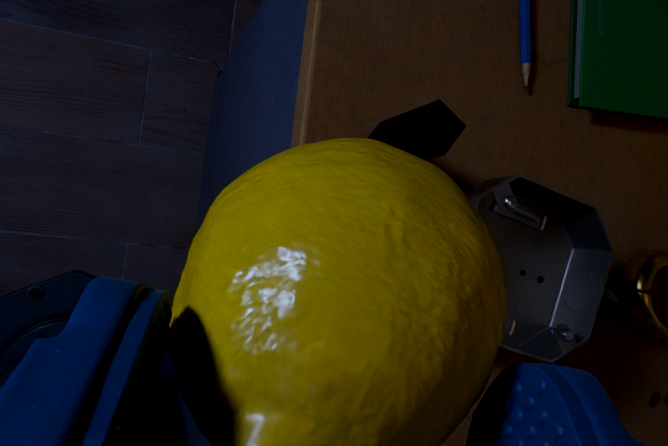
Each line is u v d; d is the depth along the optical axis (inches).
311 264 3.31
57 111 42.44
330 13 14.05
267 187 3.79
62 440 2.34
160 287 44.96
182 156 45.54
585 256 14.74
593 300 13.93
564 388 3.50
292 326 3.20
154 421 43.06
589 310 13.94
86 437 2.42
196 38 45.91
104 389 2.62
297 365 3.14
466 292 3.57
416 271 3.40
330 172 3.75
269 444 3.10
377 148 4.14
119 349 2.82
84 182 43.08
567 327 13.51
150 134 44.71
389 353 3.22
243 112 28.15
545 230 15.06
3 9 41.22
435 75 15.06
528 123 16.08
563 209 14.86
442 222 3.70
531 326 14.89
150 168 44.71
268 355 3.19
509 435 3.86
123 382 2.68
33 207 41.90
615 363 17.17
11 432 2.32
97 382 2.63
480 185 14.09
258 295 3.32
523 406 3.74
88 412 2.51
